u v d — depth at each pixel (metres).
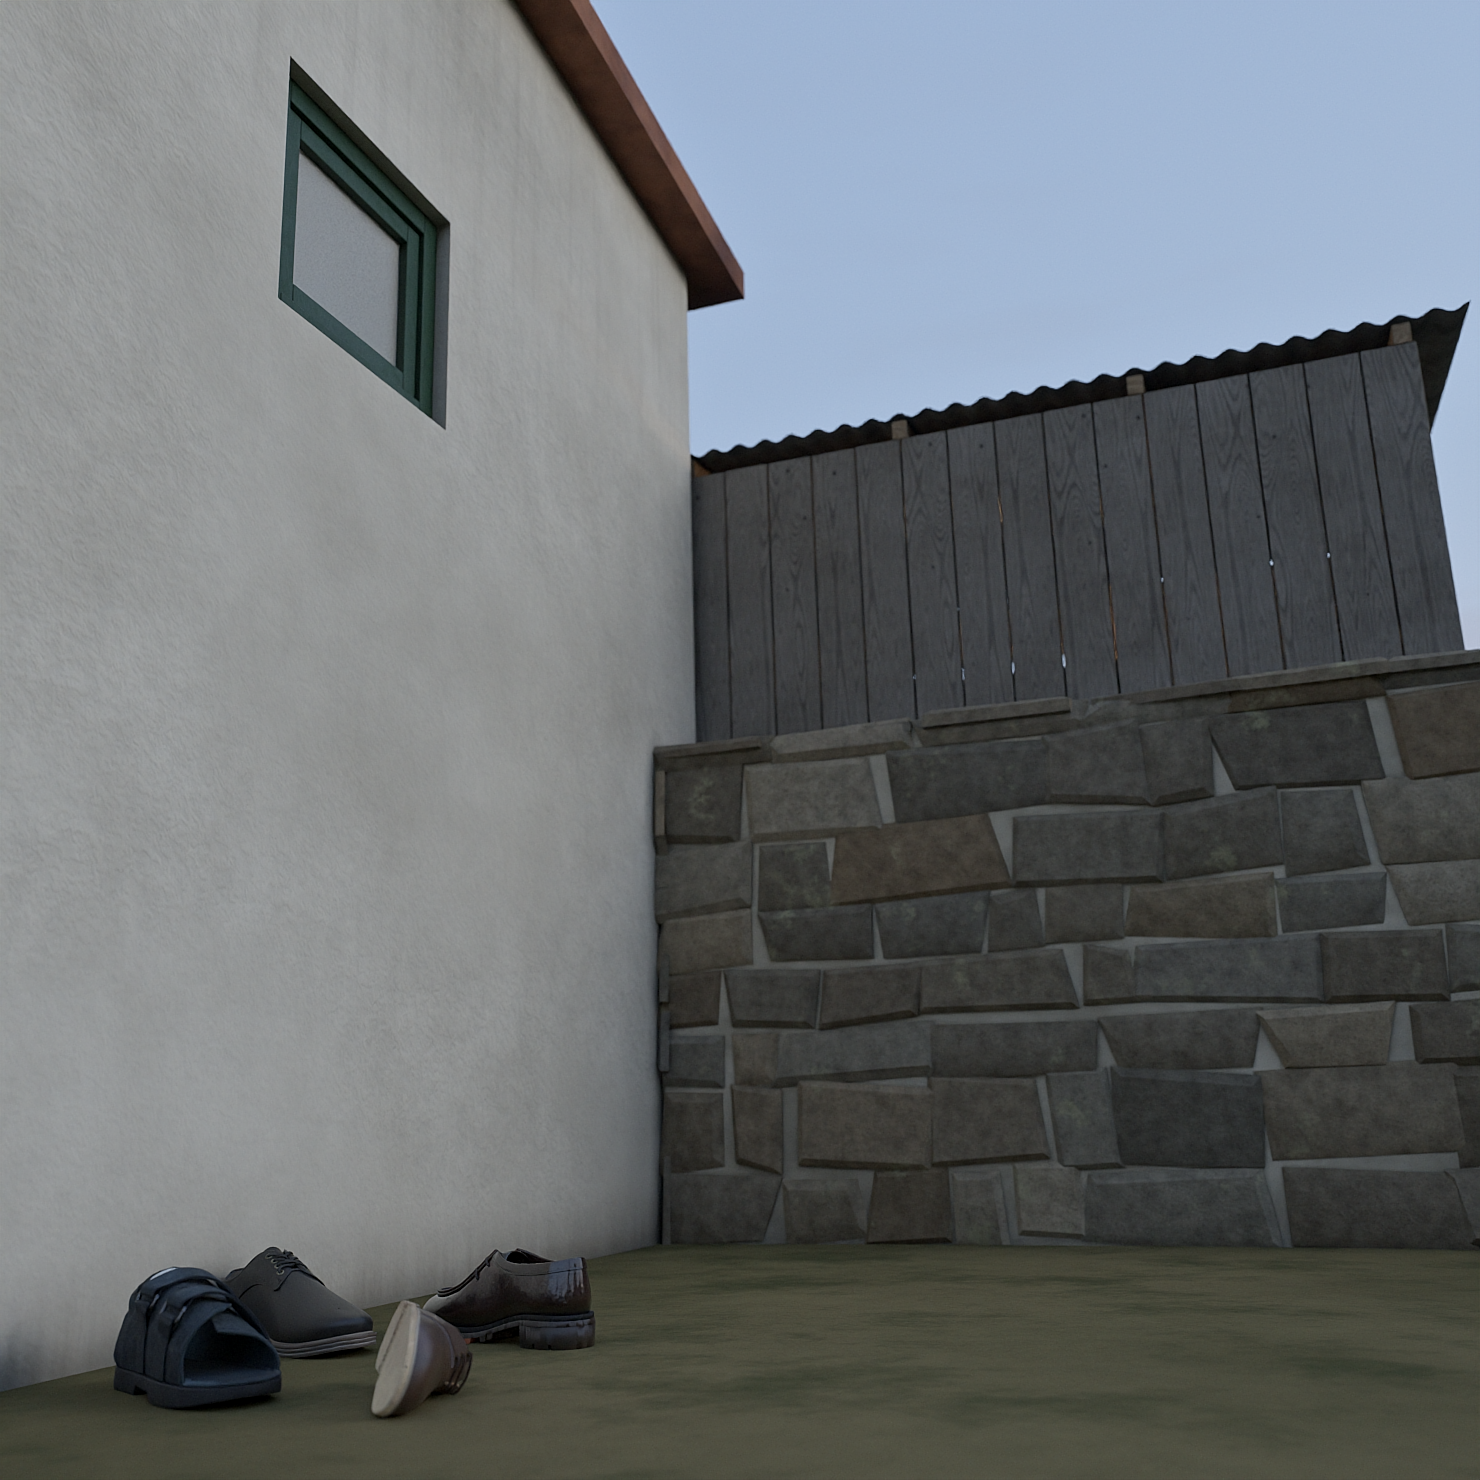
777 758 3.458
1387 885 2.951
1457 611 3.309
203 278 2.180
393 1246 2.343
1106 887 3.129
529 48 3.375
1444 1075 2.826
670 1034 3.400
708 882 3.435
